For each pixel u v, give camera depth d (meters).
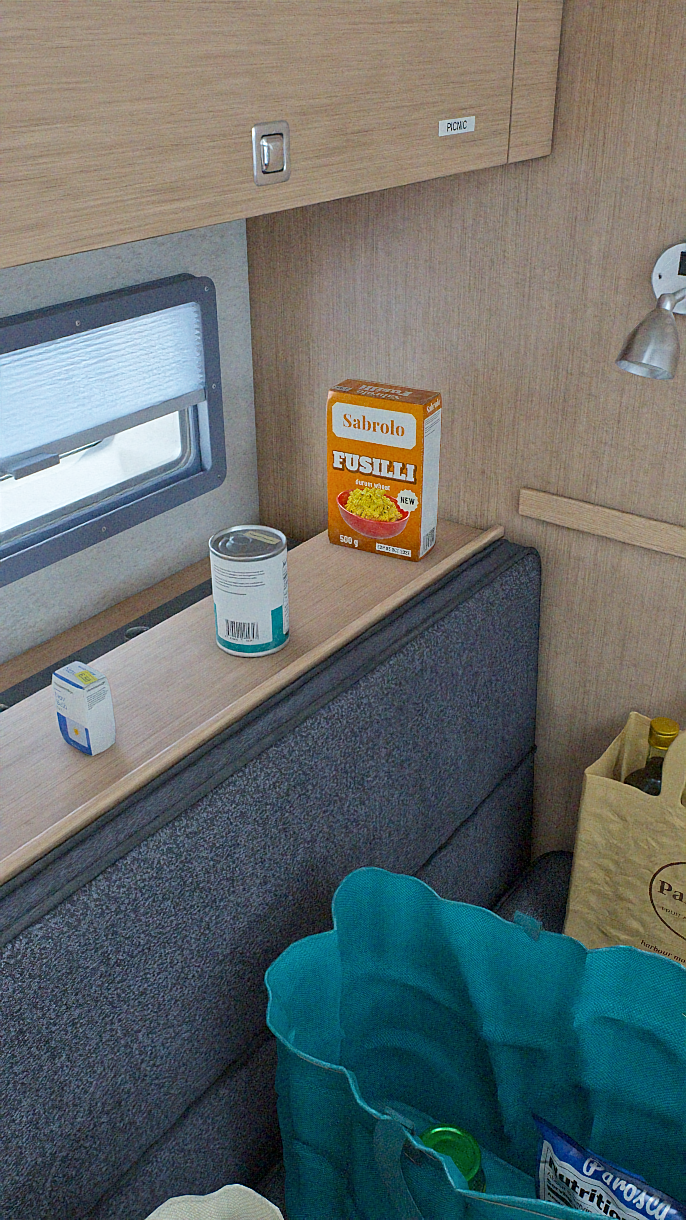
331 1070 0.801
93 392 1.208
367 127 0.836
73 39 0.604
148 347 1.249
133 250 1.222
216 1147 0.972
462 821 1.256
